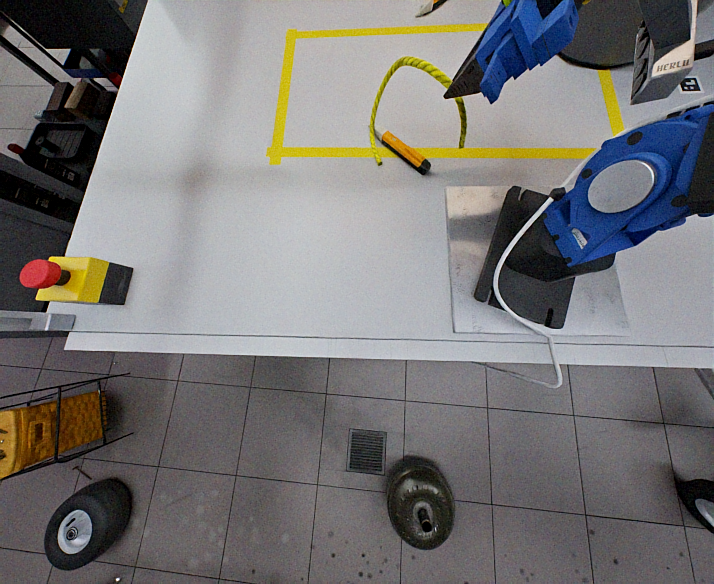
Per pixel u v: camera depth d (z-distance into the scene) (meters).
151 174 0.376
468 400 1.049
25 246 0.652
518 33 0.156
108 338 0.321
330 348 0.303
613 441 0.987
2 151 1.512
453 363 1.087
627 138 0.157
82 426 0.946
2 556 1.001
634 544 0.907
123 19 0.851
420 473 0.901
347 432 1.044
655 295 0.295
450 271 0.309
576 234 0.220
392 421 1.045
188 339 0.315
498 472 0.982
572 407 1.024
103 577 0.967
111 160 0.386
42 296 0.278
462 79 0.218
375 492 0.988
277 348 0.307
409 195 0.344
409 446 1.020
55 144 1.251
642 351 0.284
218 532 0.983
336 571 0.933
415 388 1.071
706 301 0.291
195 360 1.148
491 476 0.980
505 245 0.300
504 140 0.358
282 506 0.993
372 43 0.416
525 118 0.365
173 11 0.461
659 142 0.143
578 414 1.015
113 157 0.387
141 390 1.129
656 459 0.965
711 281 0.296
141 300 0.328
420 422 1.039
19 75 1.663
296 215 0.346
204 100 0.405
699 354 0.281
